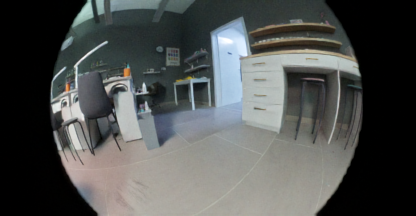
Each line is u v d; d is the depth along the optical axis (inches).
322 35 15.33
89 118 20.59
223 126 53.85
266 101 40.09
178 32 133.82
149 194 13.30
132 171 19.33
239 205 11.37
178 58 142.07
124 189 11.59
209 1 76.31
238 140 38.10
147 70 110.69
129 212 5.46
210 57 96.68
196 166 25.43
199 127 54.76
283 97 33.85
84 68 48.27
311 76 32.40
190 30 116.68
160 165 24.81
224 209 11.01
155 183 17.37
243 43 132.65
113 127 50.76
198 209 11.36
